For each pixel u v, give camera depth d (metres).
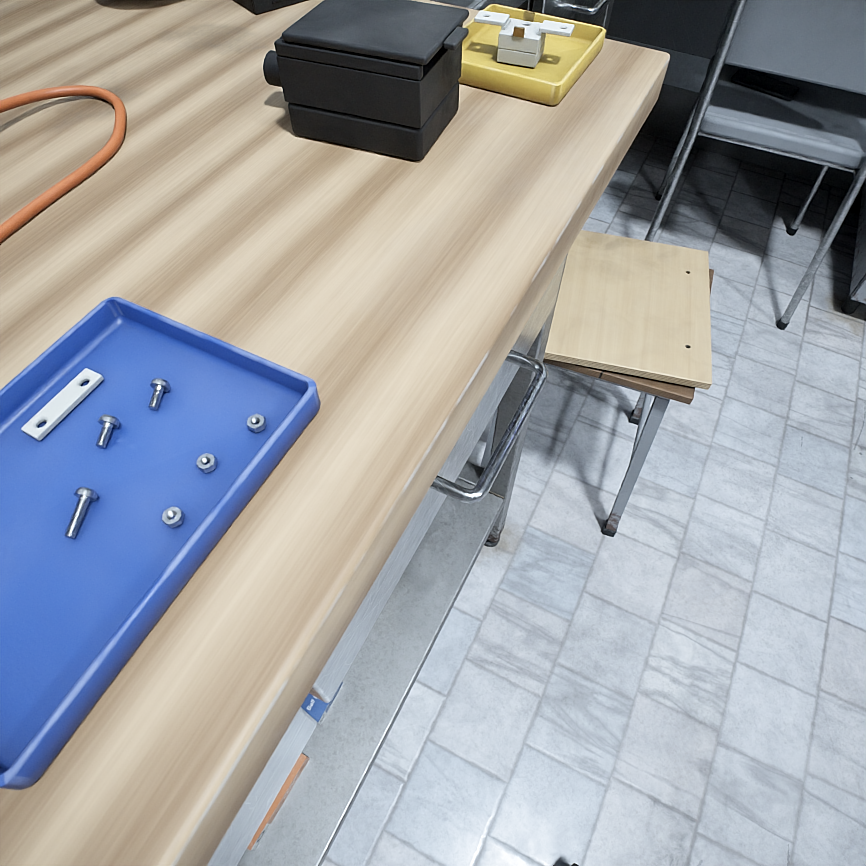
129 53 0.450
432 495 0.426
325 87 0.343
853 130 1.259
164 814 0.171
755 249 1.717
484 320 0.287
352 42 0.318
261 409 0.252
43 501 0.226
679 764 0.967
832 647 1.074
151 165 0.361
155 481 0.232
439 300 0.295
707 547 1.187
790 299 1.599
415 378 0.266
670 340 0.866
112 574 0.210
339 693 0.822
